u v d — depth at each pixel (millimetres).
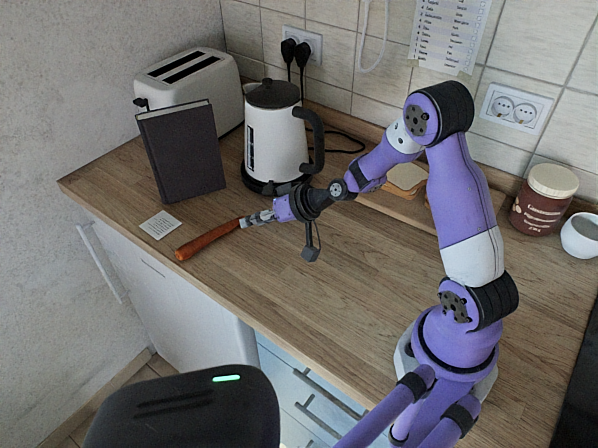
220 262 844
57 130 985
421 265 832
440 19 857
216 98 1065
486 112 901
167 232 900
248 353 973
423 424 534
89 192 1003
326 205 722
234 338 924
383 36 955
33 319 1155
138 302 1312
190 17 1145
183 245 841
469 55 862
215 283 808
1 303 1059
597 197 870
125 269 1170
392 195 953
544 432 610
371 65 1017
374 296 781
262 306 769
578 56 751
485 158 974
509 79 843
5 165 926
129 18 1009
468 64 874
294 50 1078
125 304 1425
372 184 645
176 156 893
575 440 596
